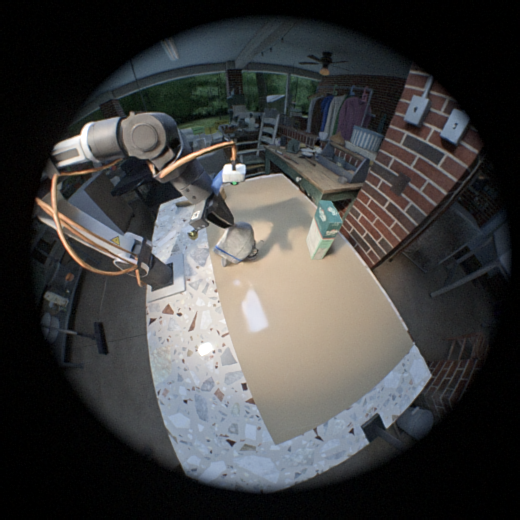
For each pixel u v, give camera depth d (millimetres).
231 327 328
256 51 1163
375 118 2235
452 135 192
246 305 363
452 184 286
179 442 143
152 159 128
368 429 159
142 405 541
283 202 619
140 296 1073
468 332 741
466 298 993
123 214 1477
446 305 991
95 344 716
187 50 953
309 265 436
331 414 202
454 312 924
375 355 275
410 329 916
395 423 470
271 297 377
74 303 882
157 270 326
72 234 133
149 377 689
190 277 406
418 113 256
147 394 606
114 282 1124
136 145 104
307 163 987
